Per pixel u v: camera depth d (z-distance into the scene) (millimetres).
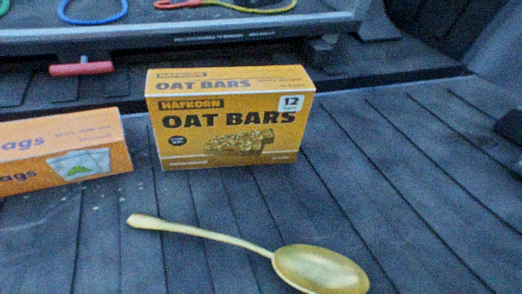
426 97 581
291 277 310
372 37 761
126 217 368
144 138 474
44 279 314
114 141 377
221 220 367
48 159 365
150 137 481
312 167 441
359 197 399
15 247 342
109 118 411
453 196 410
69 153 369
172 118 356
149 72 367
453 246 352
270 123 379
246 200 394
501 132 502
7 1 630
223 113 359
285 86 350
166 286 310
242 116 366
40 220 363
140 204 382
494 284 327
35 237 347
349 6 634
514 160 460
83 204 384
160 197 395
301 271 321
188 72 369
